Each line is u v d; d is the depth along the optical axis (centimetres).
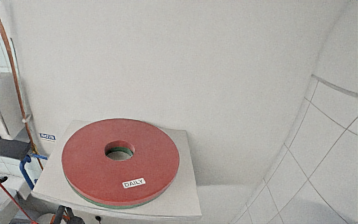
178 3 47.0
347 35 44.8
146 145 52.0
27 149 65.0
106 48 53.1
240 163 81.4
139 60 55.8
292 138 70.5
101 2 45.2
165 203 41.4
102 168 42.0
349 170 41.0
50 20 45.7
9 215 71.0
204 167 81.1
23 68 52.9
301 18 47.5
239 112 66.9
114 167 43.0
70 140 48.3
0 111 46.8
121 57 54.9
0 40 46.3
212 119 68.0
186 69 57.9
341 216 41.9
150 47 53.8
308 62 56.2
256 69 58.2
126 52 54.2
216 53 55.4
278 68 57.9
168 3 47.0
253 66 57.7
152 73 58.2
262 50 54.6
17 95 52.6
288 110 67.5
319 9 45.9
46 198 35.2
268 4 46.0
